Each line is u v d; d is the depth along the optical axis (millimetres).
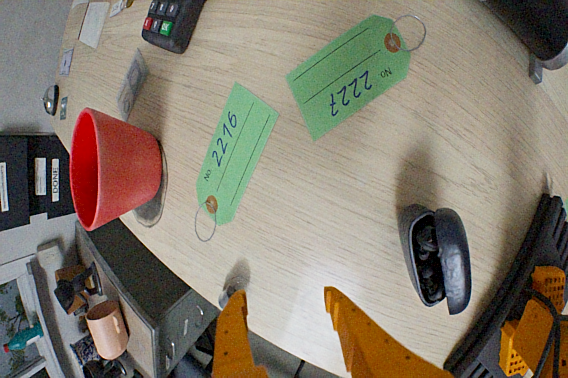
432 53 144
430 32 143
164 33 174
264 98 186
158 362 573
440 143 150
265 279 201
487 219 141
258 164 193
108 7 249
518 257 125
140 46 226
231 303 84
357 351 59
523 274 110
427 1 139
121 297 563
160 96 219
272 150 188
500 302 127
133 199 181
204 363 1446
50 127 460
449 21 135
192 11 182
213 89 199
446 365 153
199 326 908
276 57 181
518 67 115
